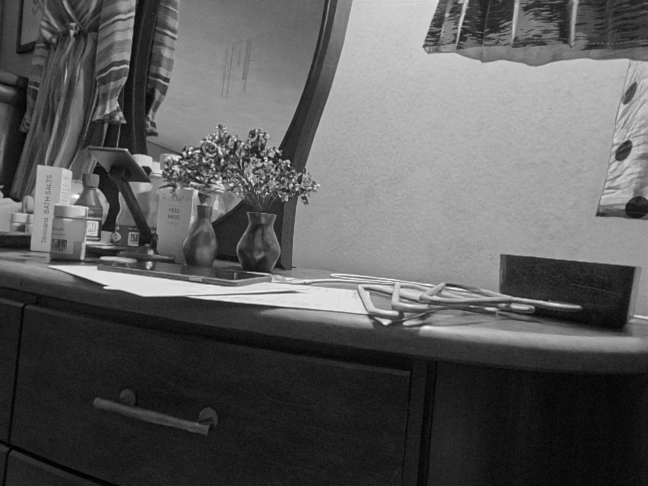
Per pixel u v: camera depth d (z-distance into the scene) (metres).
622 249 0.789
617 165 0.758
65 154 1.462
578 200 0.831
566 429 0.506
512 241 0.892
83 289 0.593
